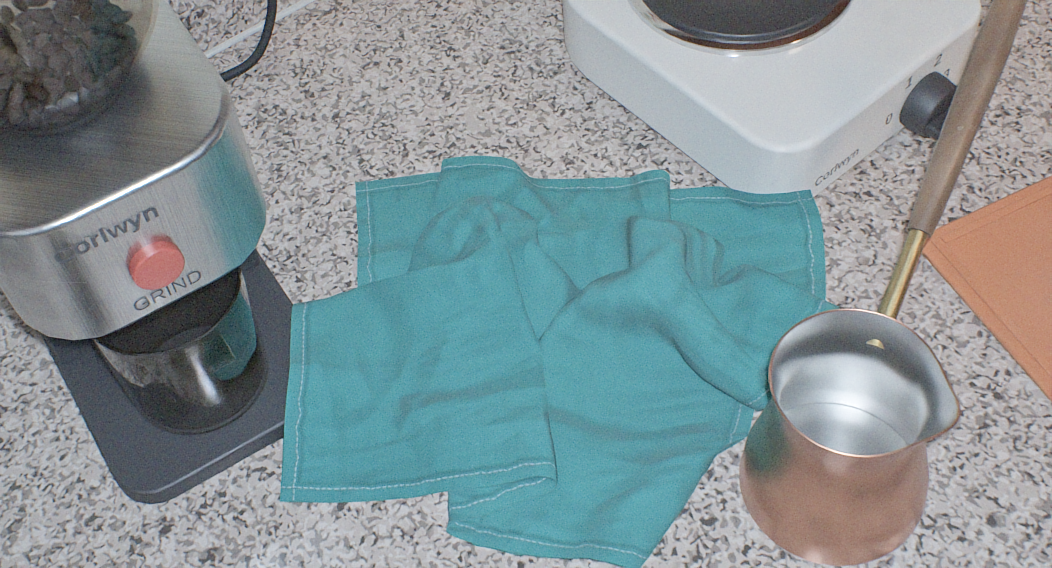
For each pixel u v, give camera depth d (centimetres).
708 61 71.5
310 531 63.0
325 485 64.1
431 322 67.0
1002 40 60.6
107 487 65.1
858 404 64.4
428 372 66.3
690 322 63.4
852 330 58.5
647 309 64.0
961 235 69.8
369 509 63.5
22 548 63.4
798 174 69.2
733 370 63.8
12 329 71.0
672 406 65.6
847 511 57.4
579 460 63.5
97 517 64.1
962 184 73.0
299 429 64.8
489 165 74.3
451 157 76.4
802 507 58.2
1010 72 77.7
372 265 71.6
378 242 72.7
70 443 66.7
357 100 79.5
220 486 64.7
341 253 72.7
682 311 63.4
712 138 70.9
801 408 65.0
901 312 68.3
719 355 63.7
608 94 77.2
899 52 71.0
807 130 68.2
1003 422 64.2
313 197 75.2
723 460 63.9
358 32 83.0
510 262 66.5
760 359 66.4
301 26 83.6
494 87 79.5
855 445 63.6
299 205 74.9
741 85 70.3
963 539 60.8
